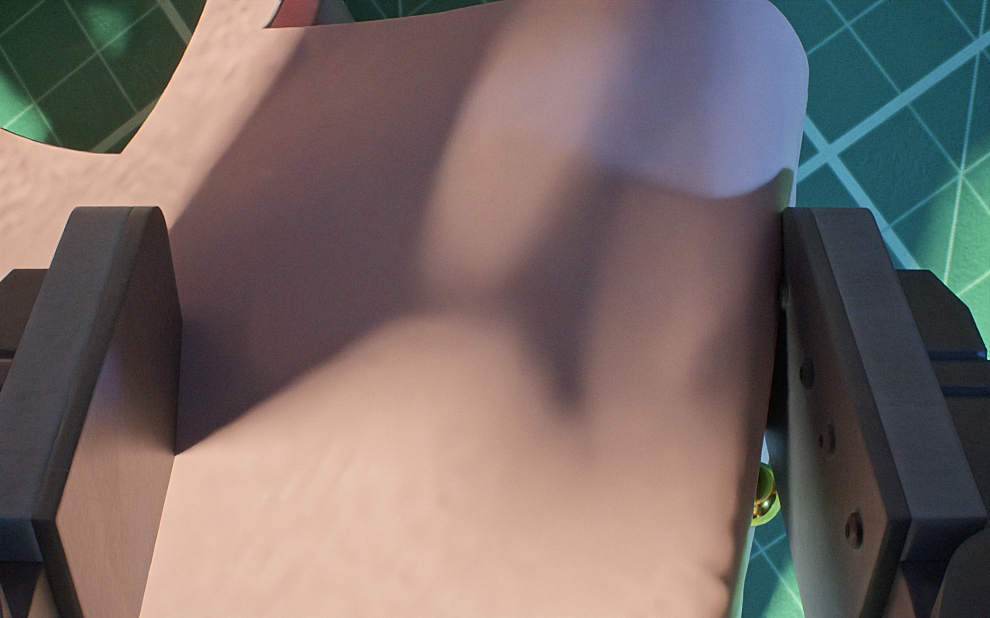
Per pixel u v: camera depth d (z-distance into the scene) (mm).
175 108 135
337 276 120
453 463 112
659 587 104
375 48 129
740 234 112
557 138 117
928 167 142
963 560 81
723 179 113
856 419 92
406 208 120
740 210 112
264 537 115
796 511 109
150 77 159
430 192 119
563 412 110
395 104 124
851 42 145
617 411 109
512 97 120
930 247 142
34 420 91
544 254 115
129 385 103
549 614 106
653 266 112
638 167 115
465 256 117
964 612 78
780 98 117
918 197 142
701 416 107
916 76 143
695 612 103
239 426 118
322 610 111
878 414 92
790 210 112
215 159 130
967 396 100
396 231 119
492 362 113
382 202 120
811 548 104
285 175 125
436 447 113
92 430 93
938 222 142
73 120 160
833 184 144
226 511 116
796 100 119
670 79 116
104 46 160
